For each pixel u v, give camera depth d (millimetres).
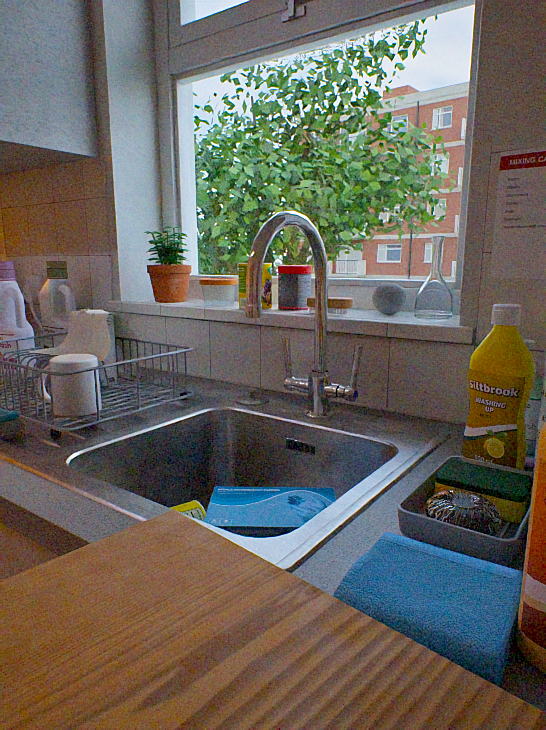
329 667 269
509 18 760
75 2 1250
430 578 430
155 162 1437
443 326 874
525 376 625
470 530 485
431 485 611
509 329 635
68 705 246
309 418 923
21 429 886
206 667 269
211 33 1276
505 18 763
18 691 254
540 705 333
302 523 669
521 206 785
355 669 267
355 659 274
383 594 402
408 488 647
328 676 263
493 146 795
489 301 837
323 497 741
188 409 979
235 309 1159
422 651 280
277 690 255
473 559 455
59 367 866
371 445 824
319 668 268
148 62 1378
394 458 738
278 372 1116
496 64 780
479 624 371
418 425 878
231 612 311
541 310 794
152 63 1389
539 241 779
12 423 840
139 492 861
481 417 667
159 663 272
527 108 766
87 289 1470
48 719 239
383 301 1024
